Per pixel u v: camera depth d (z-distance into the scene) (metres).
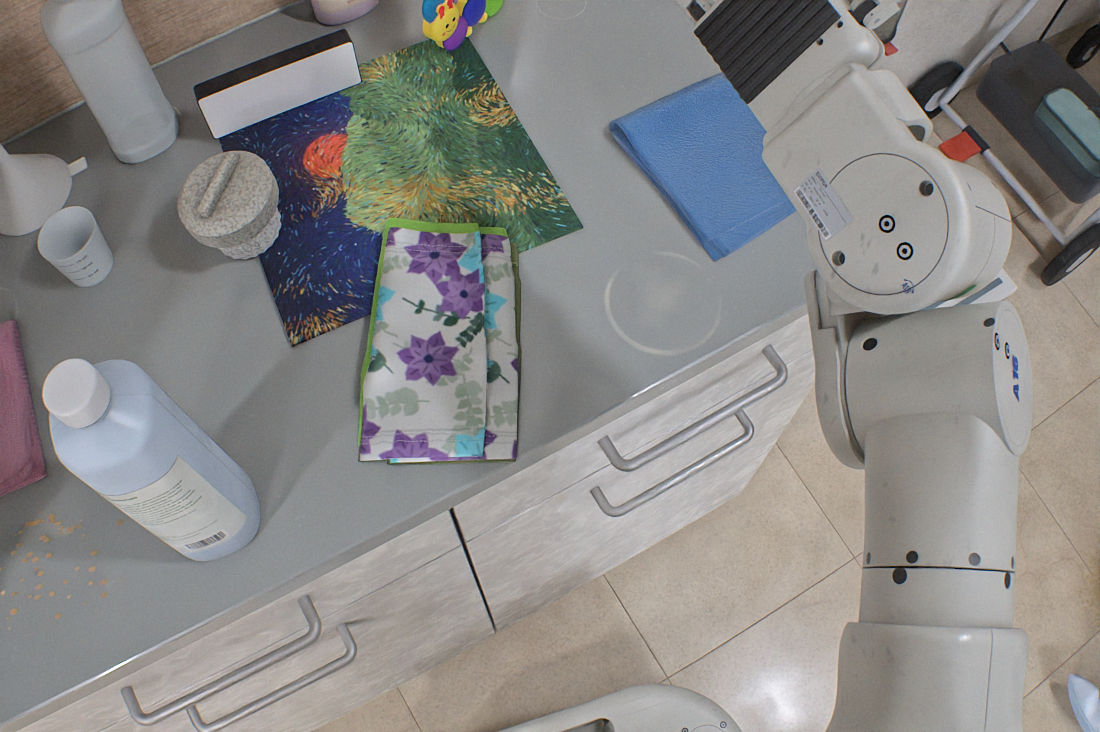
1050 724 1.410
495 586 1.088
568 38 0.855
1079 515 1.579
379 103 0.812
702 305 0.730
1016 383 0.409
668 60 0.845
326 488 0.660
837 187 0.403
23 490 0.651
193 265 0.741
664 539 1.560
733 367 0.832
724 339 0.718
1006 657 0.363
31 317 0.718
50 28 0.627
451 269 0.719
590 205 0.770
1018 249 1.835
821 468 1.619
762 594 1.520
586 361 0.708
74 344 0.707
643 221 0.764
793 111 0.421
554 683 1.452
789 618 1.502
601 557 1.305
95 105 0.709
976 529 0.377
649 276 0.741
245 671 0.699
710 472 1.202
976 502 0.380
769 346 0.833
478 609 1.156
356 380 0.698
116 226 0.758
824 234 0.411
